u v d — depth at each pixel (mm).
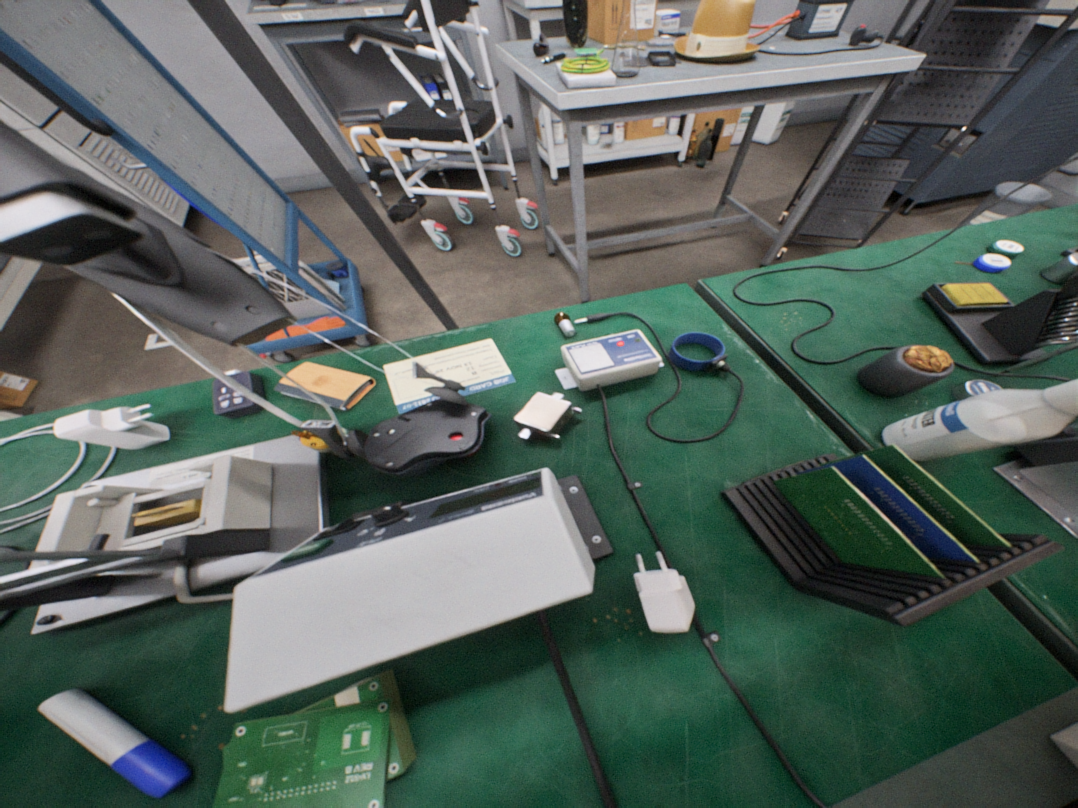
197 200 721
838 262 431
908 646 216
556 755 190
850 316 378
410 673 210
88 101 565
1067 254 433
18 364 1311
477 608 149
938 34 959
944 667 210
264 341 1138
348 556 160
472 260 1656
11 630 223
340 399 305
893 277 415
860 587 185
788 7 1881
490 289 1538
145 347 1355
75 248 120
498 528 167
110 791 183
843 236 1479
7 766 188
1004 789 183
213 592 234
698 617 225
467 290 1535
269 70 393
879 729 195
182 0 1327
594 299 1498
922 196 1719
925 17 1003
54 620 217
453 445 242
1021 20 920
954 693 203
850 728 195
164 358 1324
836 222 1455
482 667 211
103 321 1437
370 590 153
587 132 1952
